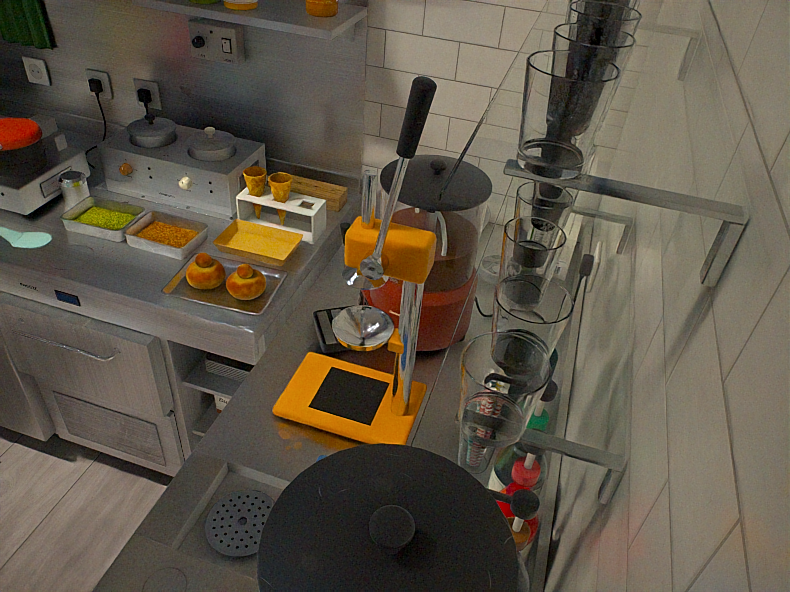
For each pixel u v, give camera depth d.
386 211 0.909
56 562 1.884
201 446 1.170
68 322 1.613
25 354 1.768
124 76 1.965
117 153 1.791
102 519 2.002
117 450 1.997
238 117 1.923
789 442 0.288
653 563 0.442
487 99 1.660
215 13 1.487
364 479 0.478
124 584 0.960
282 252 1.676
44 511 2.010
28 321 1.667
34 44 1.978
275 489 1.143
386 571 0.419
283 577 0.417
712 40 0.715
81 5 1.865
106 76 1.975
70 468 2.140
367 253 0.978
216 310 1.474
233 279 1.490
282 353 1.377
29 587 1.821
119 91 2.005
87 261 1.586
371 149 1.854
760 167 0.430
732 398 0.372
